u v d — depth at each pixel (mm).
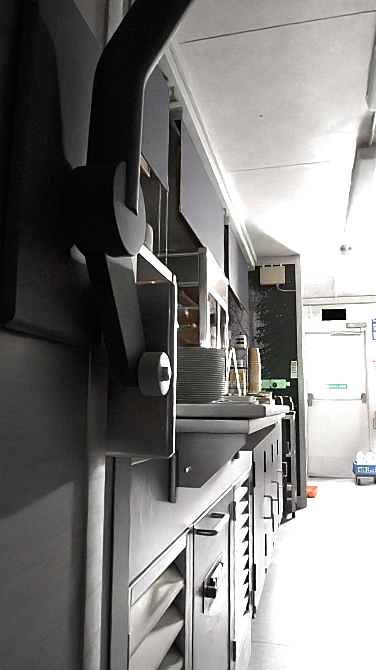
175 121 2284
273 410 870
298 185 3374
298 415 4675
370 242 4514
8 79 180
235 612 1411
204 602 1024
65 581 211
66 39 209
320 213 3857
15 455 179
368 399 6463
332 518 4060
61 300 200
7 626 169
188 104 2289
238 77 2263
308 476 6528
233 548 1410
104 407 254
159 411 263
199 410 746
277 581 2569
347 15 1878
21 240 173
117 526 534
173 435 263
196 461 799
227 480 1341
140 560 652
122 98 213
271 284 4918
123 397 269
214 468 790
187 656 870
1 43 176
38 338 197
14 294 168
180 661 835
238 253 4055
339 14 1876
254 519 1892
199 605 990
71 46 214
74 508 222
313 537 3458
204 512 1058
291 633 1964
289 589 2454
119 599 532
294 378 4738
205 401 1783
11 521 175
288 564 2854
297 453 4623
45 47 192
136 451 262
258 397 3199
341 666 1702
